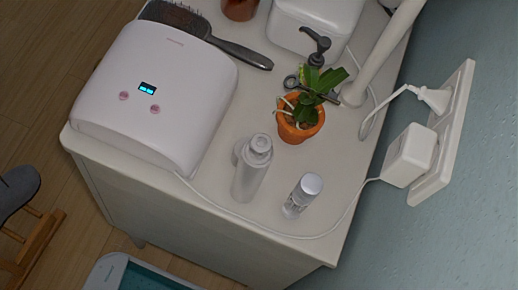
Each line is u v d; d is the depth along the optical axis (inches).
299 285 37.37
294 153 27.73
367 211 26.73
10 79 58.64
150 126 23.63
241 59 29.18
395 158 18.81
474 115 17.12
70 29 62.70
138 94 24.06
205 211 25.94
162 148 23.63
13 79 58.71
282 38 29.10
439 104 19.81
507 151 13.50
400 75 33.40
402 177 19.32
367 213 26.54
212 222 29.21
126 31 26.19
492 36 18.40
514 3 17.32
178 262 53.59
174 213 30.87
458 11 24.92
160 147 23.59
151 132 23.58
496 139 14.54
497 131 14.69
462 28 22.97
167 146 23.75
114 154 26.03
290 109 26.50
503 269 11.19
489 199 13.42
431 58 26.72
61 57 60.92
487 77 17.29
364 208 27.70
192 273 53.37
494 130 14.94
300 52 29.62
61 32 62.32
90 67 61.01
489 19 19.51
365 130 29.05
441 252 15.12
